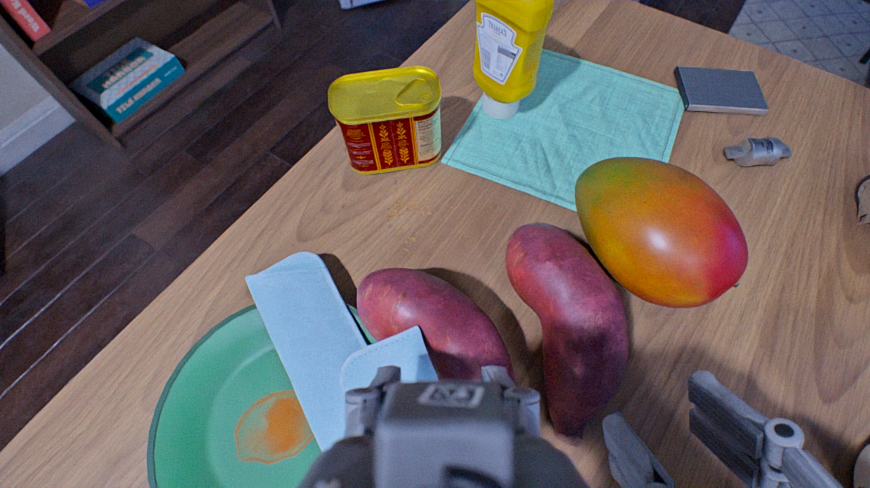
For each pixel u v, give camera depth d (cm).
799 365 34.8
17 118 142.3
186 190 139.9
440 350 29.4
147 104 149.6
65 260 128.6
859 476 29.5
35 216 136.6
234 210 135.6
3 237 133.1
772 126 47.1
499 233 41.5
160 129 153.2
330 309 35.3
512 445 9.7
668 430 32.8
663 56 53.0
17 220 136.1
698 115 48.1
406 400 11.1
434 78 40.3
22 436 33.6
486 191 43.8
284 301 35.2
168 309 38.6
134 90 144.7
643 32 55.2
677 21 56.2
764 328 36.3
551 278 30.7
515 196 43.5
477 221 42.2
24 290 124.1
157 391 35.1
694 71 49.9
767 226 41.1
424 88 39.6
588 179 35.4
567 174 44.4
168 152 147.9
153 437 31.4
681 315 37.1
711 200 31.2
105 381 35.6
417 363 28.2
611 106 48.9
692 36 54.7
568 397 30.2
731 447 23.4
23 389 110.4
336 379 32.6
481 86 46.1
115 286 124.0
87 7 122.4
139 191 140.2
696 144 46.1
